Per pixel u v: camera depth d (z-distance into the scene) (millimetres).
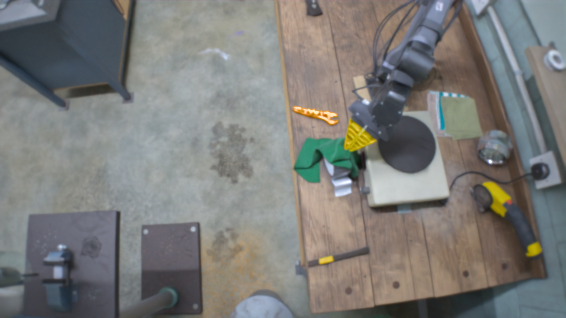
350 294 778
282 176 1794
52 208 1754
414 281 783
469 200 844
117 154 1851
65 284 706
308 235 826
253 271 1640
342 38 1013
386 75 807
